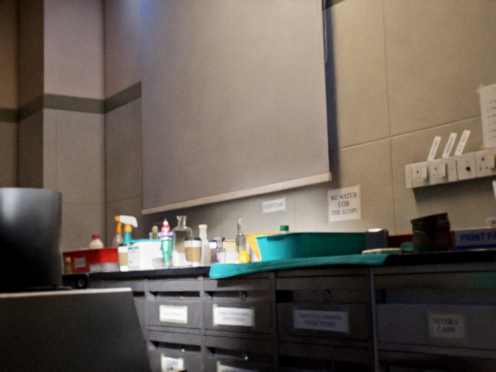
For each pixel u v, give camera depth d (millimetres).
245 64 3594
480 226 2508
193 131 3973
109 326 2155
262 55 3481
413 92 2780
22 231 2013
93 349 2057
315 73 3157
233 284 2320
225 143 3711
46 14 4949
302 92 3224
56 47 4961
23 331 1845
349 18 3088
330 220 3132
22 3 5326
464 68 2590
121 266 3064
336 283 1930
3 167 5190
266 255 2384
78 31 5061
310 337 2008
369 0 2994
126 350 2187
